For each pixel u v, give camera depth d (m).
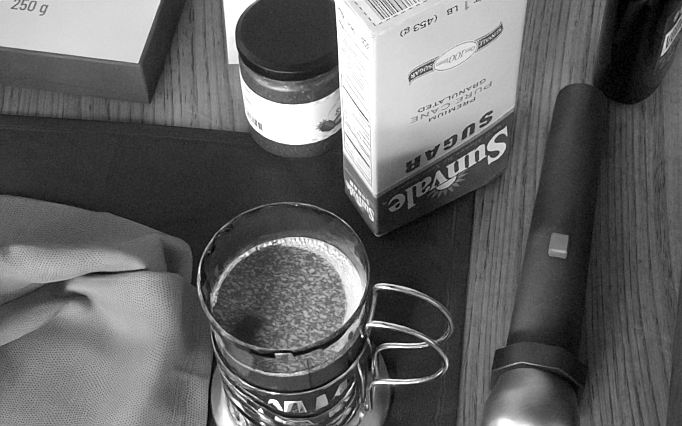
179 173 0.767
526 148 0.769
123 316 0.691
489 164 0.736
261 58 0.708
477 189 0.754
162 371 0.667
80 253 0.687
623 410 0.673
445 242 0.733
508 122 0.711
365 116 0.651
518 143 0.771
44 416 0.679
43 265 0.689
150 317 0.677
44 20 0.791
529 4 0.832
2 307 0.706
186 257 0.729
